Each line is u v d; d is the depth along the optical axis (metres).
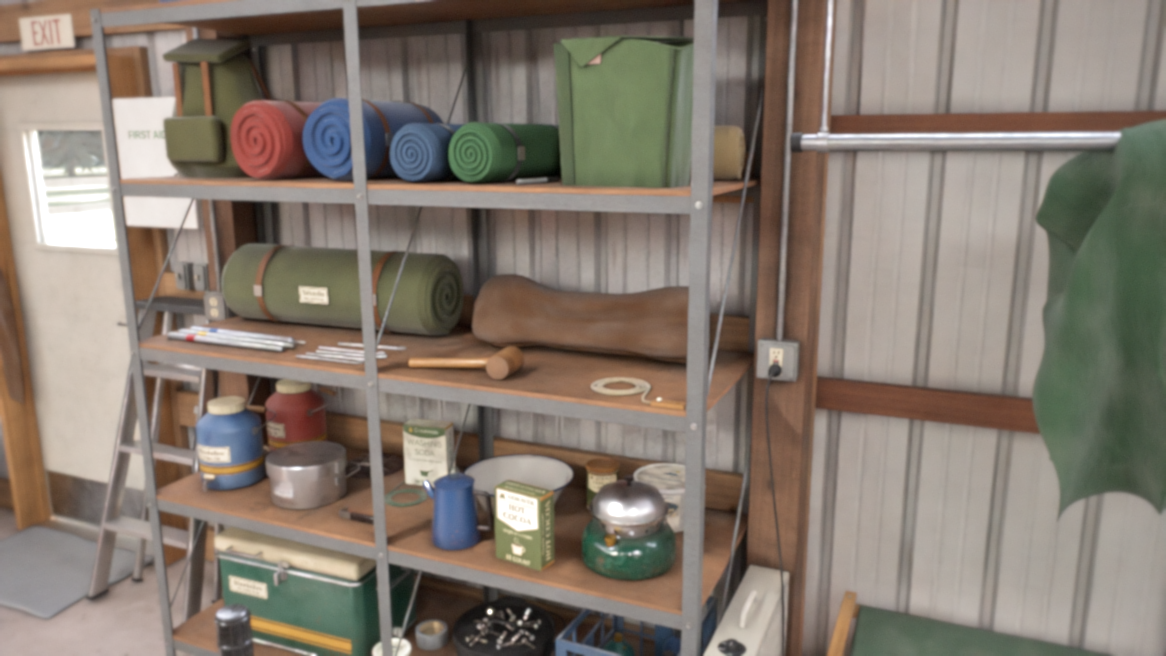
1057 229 1.737
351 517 2.587
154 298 3.379
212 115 2.547
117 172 2.567
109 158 2.569
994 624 2.505
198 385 3.530
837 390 2.519
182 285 3.336
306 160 2.450
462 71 2.769
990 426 2.369
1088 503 2.358
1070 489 1.683
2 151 3.699
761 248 2.309
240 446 2.802
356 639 2.679
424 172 2.190
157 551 2.832
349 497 2.758
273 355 2.522
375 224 3.019
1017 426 2.341
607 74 1.996
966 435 2.435
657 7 2.430
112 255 3.549
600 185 2.060
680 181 2.026
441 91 2.811
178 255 3.459
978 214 2.313
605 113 2.018
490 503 2.408
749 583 2.382
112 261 3.556
